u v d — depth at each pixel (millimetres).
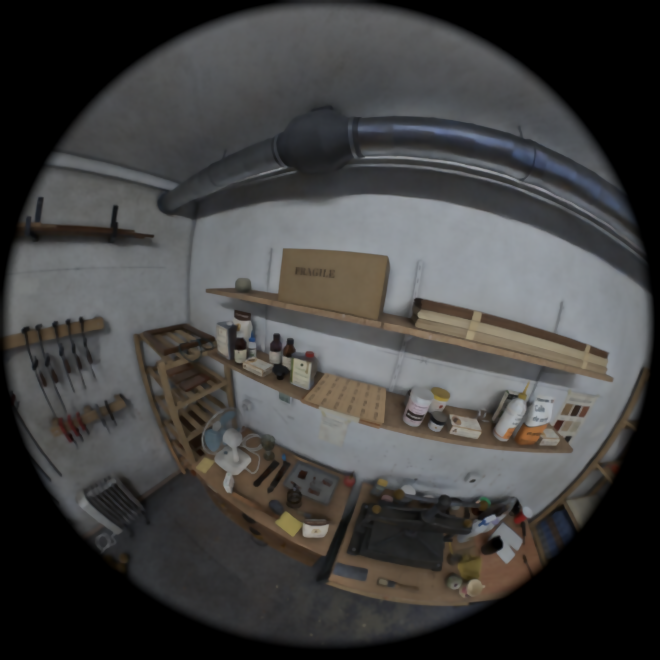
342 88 272
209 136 449
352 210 660
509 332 362
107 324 636
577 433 338
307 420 936
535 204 358
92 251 467
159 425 968
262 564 602
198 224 1038
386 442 781
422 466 727
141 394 879
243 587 390
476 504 341
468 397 605
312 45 131
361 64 181
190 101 241
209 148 531
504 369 530
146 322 898
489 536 360
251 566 565
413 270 622
